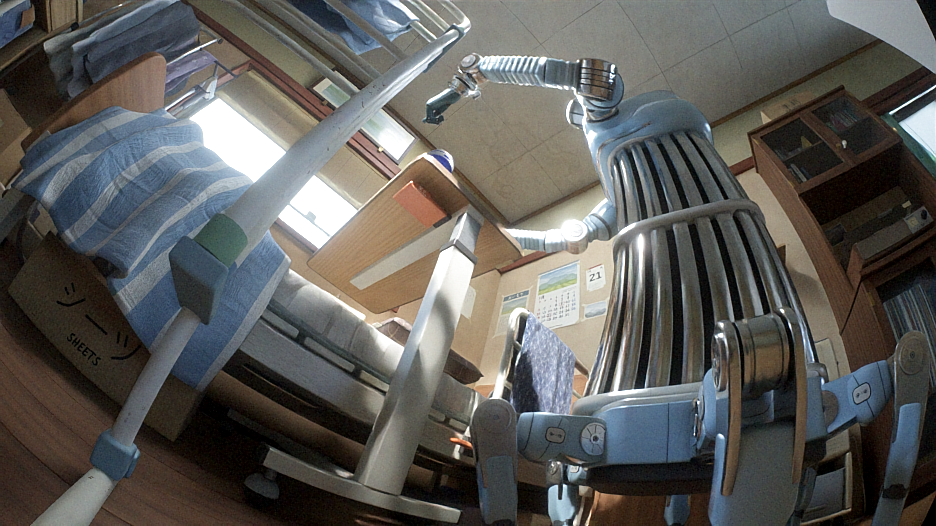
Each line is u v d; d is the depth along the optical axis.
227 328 0.417
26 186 0.214
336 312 0.605
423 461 1.498
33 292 0.274
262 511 0.306
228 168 0.598
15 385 0.109
